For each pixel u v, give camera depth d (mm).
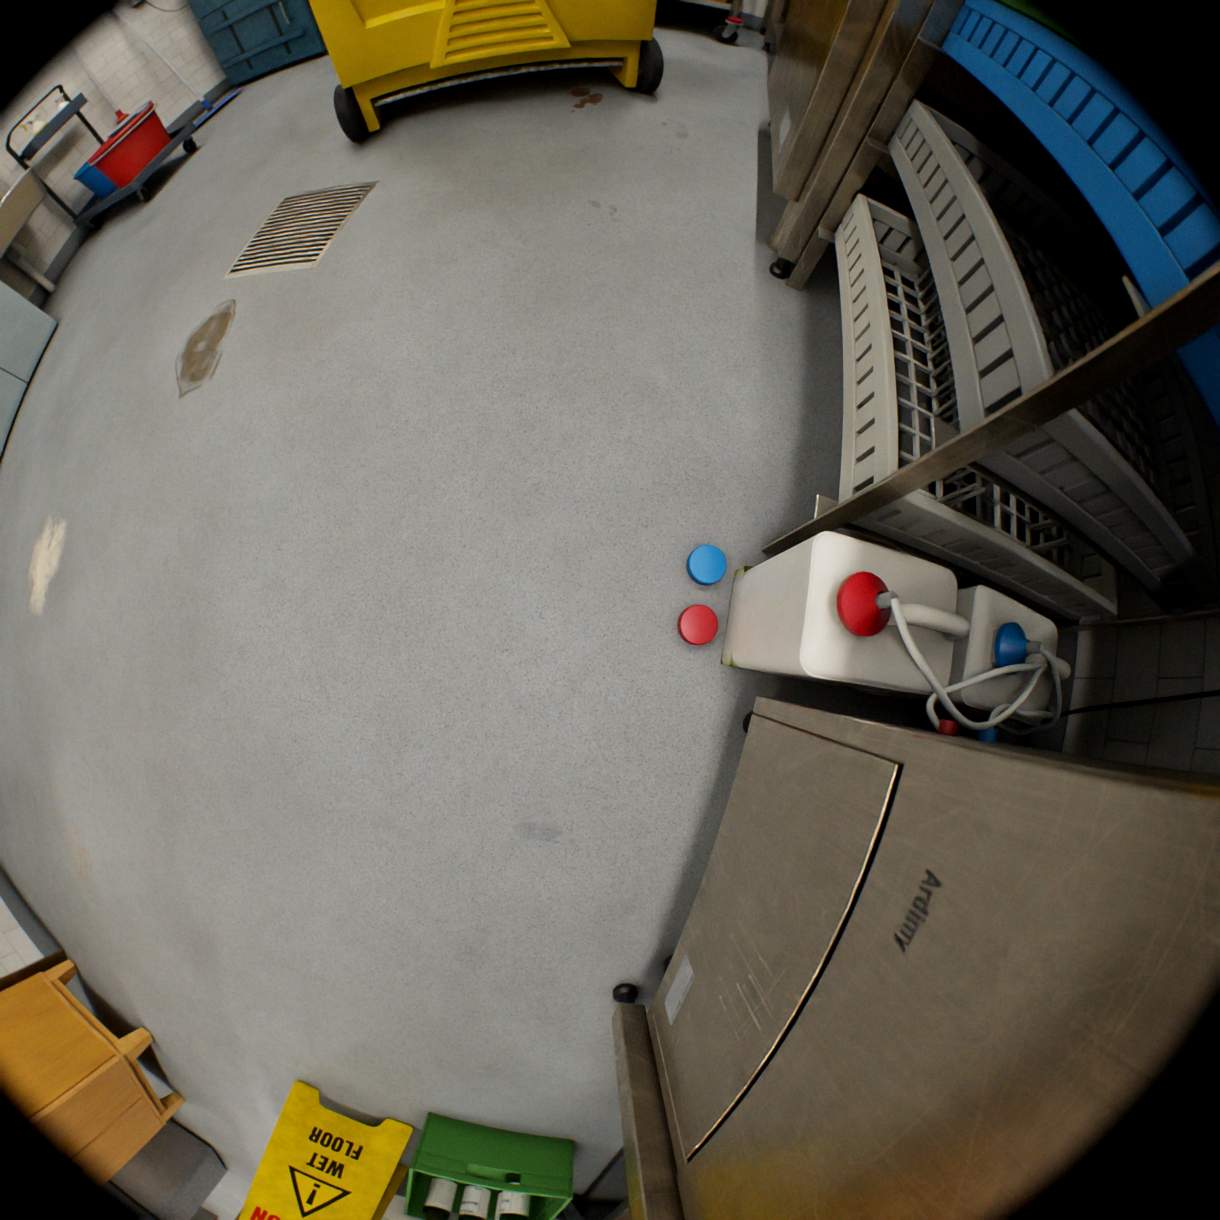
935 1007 117
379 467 629
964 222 212
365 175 708
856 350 443
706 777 587
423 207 688
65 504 635
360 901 566
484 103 740
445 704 597
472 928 564
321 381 646
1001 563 395
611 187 690
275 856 571
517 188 691
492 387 641
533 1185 360
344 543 618
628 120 724
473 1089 522
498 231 676
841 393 642
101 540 624
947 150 195
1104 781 87
